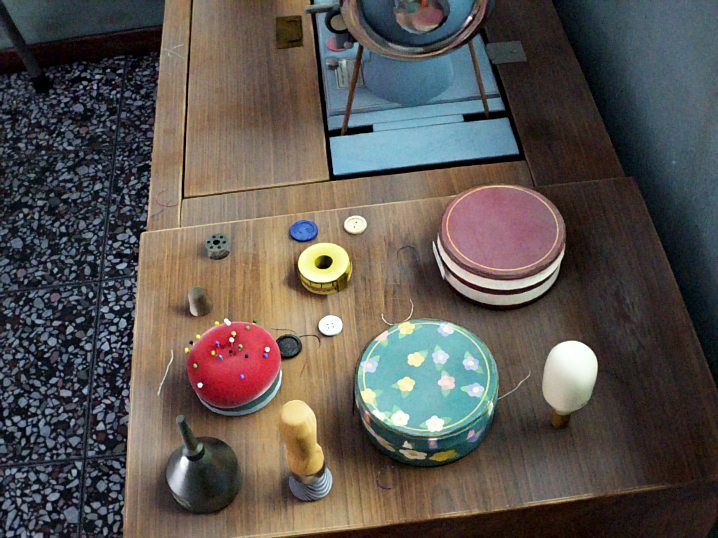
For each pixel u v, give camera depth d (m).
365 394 0.649
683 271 0.887
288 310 0.757
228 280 0.781
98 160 2.046
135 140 2.078
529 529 0.677
